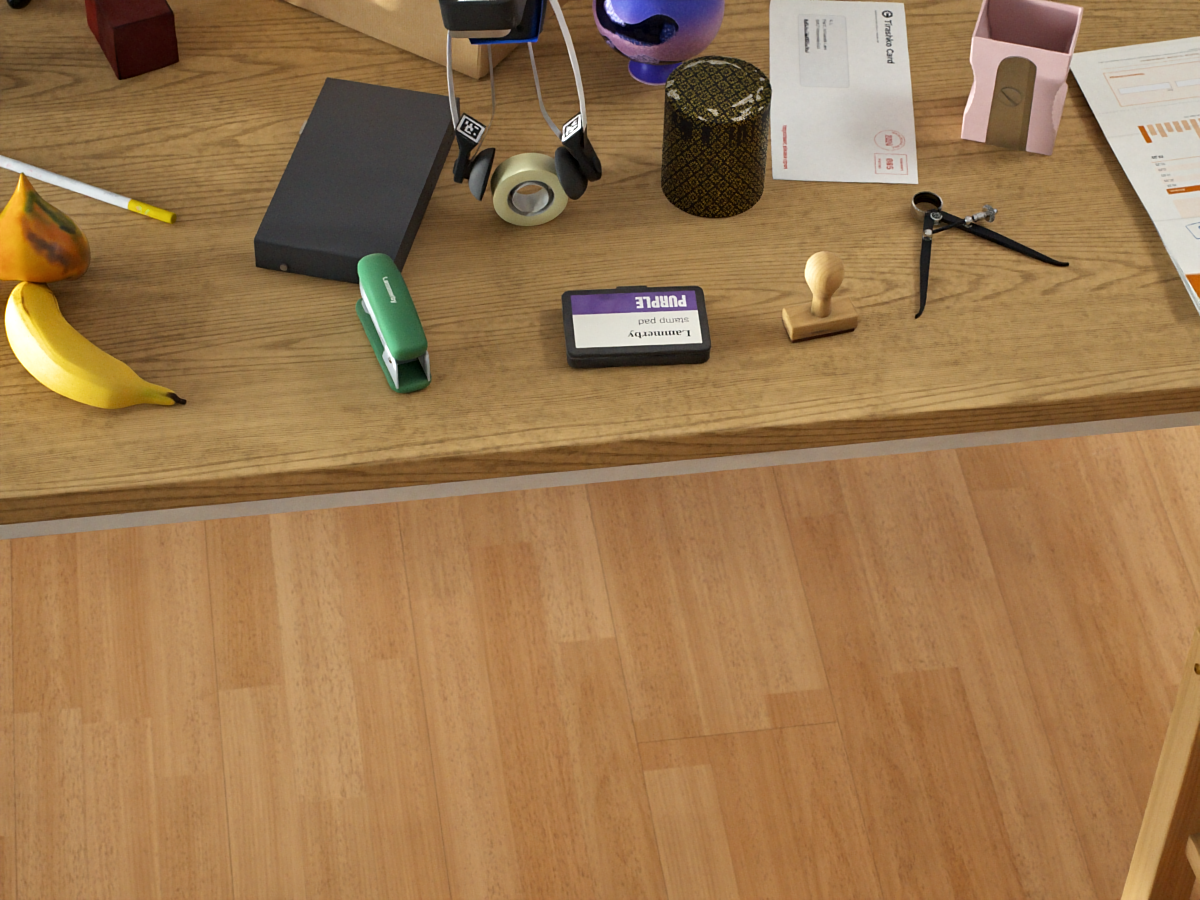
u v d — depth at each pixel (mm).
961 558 2891
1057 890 2618
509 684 2768
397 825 2652
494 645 2800
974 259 2106
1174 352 2044
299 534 2892
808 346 2040
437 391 2001
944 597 2855
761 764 2709
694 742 2725
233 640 2797
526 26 2006
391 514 2913
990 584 2868
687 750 2718
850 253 2107
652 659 2793
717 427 1984
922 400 2006
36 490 1929
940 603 2850
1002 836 2658
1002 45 2121
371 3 2238
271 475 1947
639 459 1990
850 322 2040
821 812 2673
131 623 2808
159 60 2227
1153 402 2028
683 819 2664
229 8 2286
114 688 2753
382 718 2736
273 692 2754
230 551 2875
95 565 2858
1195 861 2420
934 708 2759
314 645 2795
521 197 2117
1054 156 2186
